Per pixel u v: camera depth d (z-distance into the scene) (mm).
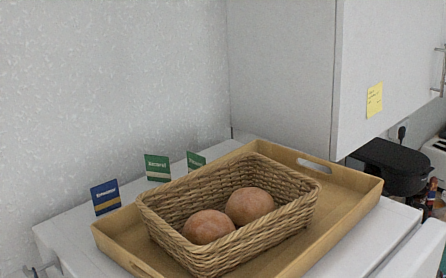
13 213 798
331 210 810
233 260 650
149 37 917
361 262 681
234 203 755
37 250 859
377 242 725
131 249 724
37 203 833
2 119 734
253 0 976
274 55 989
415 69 1166
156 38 931
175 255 669
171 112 1022
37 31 735
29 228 833
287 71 979
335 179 891
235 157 840
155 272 606
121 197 889
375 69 986
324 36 876
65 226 797
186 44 995
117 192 840
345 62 880
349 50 879
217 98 1117
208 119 1116
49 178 839
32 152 797
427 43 1187
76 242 751
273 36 972
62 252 725
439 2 1186
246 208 740
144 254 711
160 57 954
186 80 1027
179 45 981
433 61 1259
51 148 825
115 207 847
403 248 710
